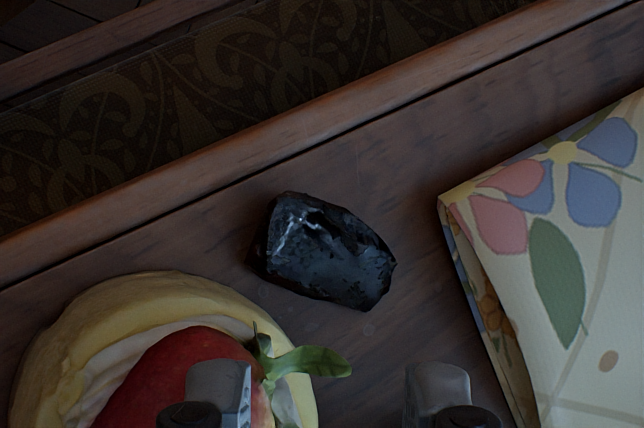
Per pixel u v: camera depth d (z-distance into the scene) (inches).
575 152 13.61
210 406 8.92
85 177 23.27
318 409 13.34
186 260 12.79
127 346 10.84
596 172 13.57
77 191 23.22
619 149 13.72
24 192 22.94
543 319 13.23
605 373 13.90
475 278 13.61
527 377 14.09
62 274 12.34
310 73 24.81
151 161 23.69
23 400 11.57
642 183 13.69
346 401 13.45
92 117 23.40
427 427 9.00
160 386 10.23
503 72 14.05
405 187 13.65
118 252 12.53
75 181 23.21
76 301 11.98
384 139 13.55
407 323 13.69
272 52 24.61
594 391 13.94
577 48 14.39
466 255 13.50
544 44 14.24
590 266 13.42
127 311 11.17
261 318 11.61
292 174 13.18
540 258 13.22
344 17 25.14
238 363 9.65
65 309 12.03
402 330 13.67
